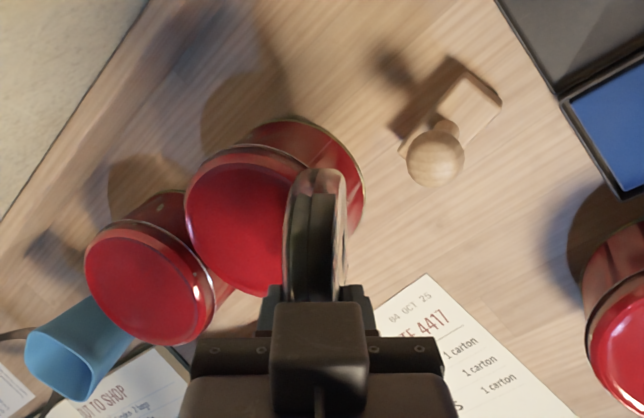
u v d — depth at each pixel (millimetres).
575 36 284
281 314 188
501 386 412
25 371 642
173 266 373
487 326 392
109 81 329
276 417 171
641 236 305
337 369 166
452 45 310
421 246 379
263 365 196
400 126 343
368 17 318
